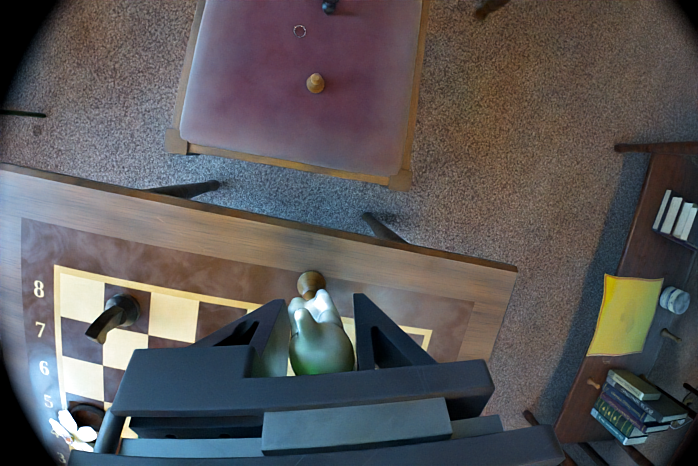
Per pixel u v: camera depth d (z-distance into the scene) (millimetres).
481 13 969
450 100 1041
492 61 1036
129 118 908
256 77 538
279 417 70
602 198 1200
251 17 518
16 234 295
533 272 1215
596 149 1156
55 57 831
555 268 1227
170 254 326
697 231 937
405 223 1101
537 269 1215
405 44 570
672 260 1101
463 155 1084
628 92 1132
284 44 535
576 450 1470
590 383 1131
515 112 1082
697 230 937
